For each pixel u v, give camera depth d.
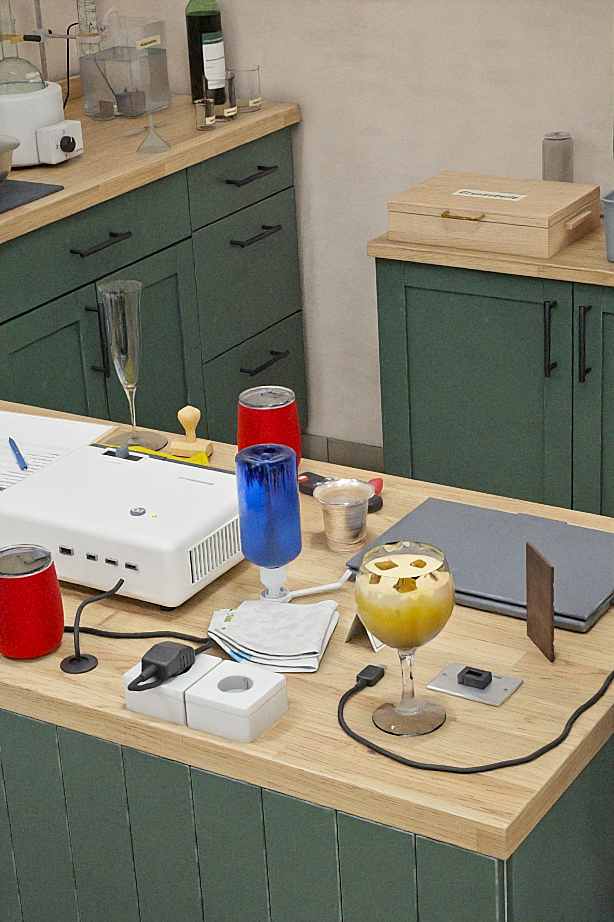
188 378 4.056
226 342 4.161
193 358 4.059
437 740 1.939
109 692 2.070
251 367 4.267
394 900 1.903
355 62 4.117
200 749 1.975
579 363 3.607
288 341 4.388
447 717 1.981
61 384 3.691
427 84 4.041
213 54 4.196
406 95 4.079
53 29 4.329
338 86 4.163
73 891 2.179
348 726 1.975
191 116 4.149
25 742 2.127
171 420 4.040
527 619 2.128
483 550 2.296
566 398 3.702
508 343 3.737
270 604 2.220
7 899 2.253
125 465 2.400
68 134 3.763
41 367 3.629
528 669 2.066
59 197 3.550
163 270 3.910
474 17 3.923
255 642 2.138
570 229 3.653
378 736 1.953
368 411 4.449
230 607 2.243
